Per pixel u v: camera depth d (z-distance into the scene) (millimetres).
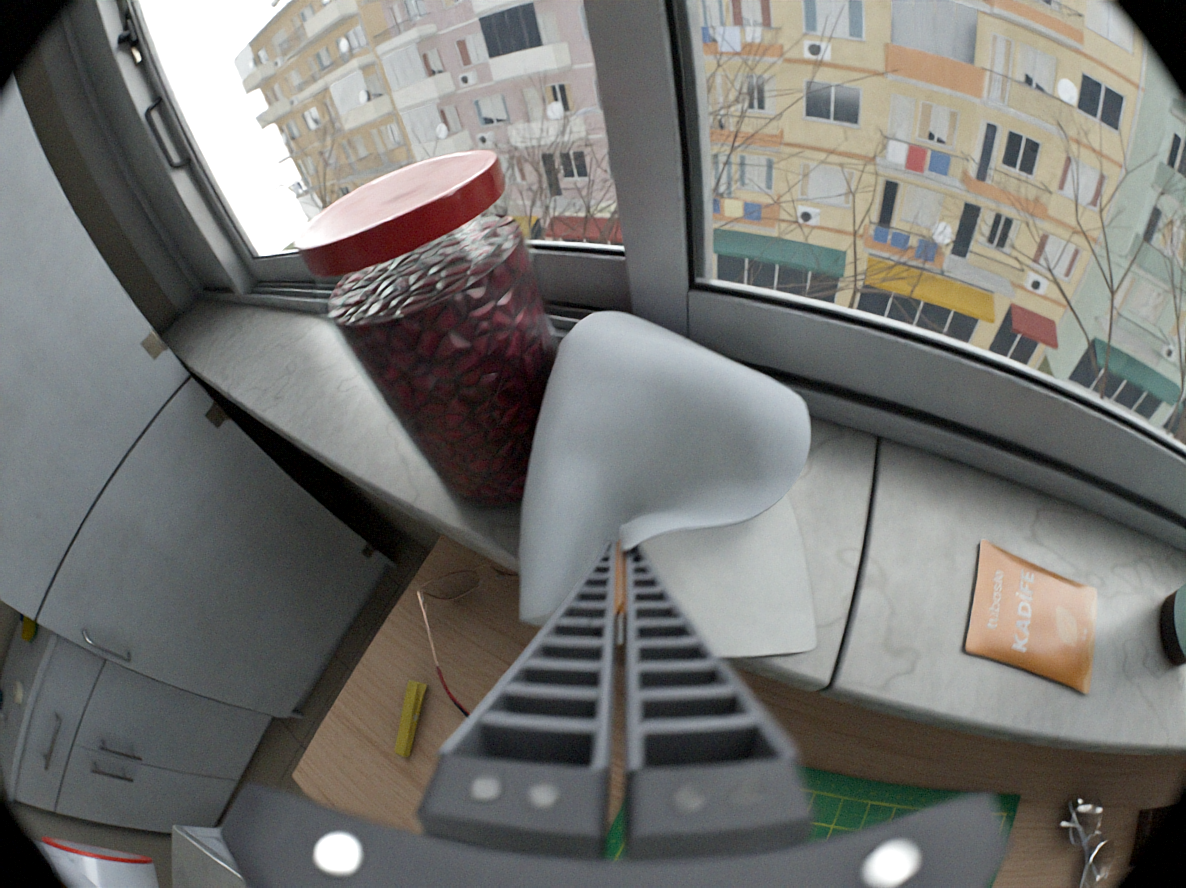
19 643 350
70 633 385
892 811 209
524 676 83
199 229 515
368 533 1442
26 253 231
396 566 1324
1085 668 123
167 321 790
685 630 97
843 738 263
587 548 169
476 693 341
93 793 348
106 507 479
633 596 113
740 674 316
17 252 213
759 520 238
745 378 173
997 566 182
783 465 159
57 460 373
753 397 166
